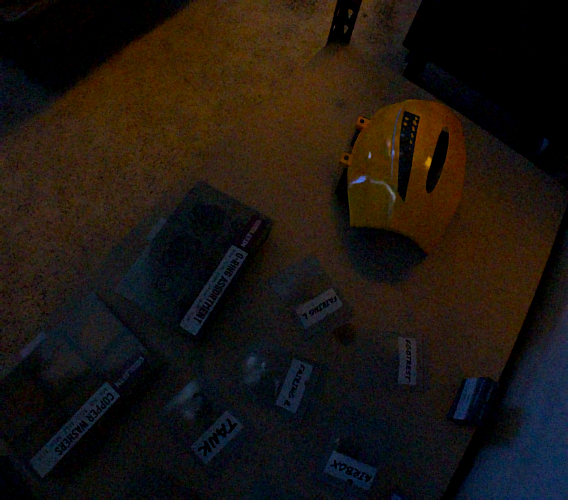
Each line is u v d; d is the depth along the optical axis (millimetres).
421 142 536
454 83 1014
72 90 871
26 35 640
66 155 801
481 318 556
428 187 602
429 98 718
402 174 521
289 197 599
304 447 466
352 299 547
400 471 465
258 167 614
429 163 521
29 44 919
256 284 541
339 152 642
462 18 714
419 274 573
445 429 490
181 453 449
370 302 548
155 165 813
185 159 826
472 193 642
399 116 579
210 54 956
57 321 491
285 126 652
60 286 694
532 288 585
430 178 609
